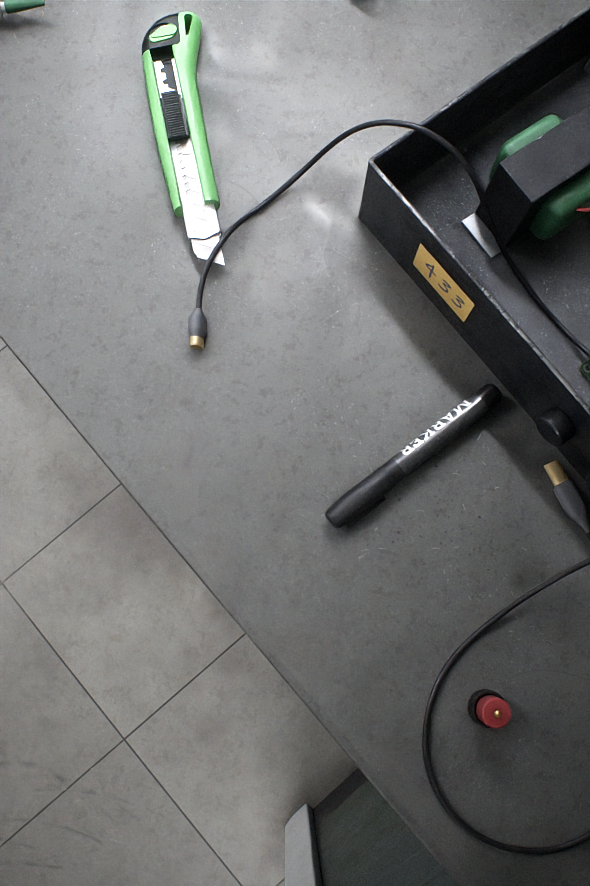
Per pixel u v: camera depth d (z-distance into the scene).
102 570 1.323
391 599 0.480
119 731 1.271
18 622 1.305
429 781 0.459
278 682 1.286
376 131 0.544
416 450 0.483
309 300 0.519
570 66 0.551
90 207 0.533
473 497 0.493
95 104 0.549
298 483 0.495
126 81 0.553
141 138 0.543
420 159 0.512
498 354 0.482
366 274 0.523
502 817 0.455
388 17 0.563
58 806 1.247
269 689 1.284
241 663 1.293
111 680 1.287
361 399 0.506
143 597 1.314
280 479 0.495
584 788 0.458
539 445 0.500
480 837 0.449
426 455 0.484
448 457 0.498
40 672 1.289
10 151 0.541
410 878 0.739
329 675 0.471
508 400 0.505
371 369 0.510
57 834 1.238
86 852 1.233
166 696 1.282
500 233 0.513
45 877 1.225
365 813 1.021
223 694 1.283
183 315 0.517
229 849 1.234
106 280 0.522
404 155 0.488
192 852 1.233
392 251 0.518
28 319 0.517
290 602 0.480
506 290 0.517
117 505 1.345
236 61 0.556
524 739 0.464
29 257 0.525
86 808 1.247
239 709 1.278
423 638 0.475
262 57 0.556
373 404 0.505
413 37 0.560
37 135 0.544
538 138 0.469
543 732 0.464
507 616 0.478
